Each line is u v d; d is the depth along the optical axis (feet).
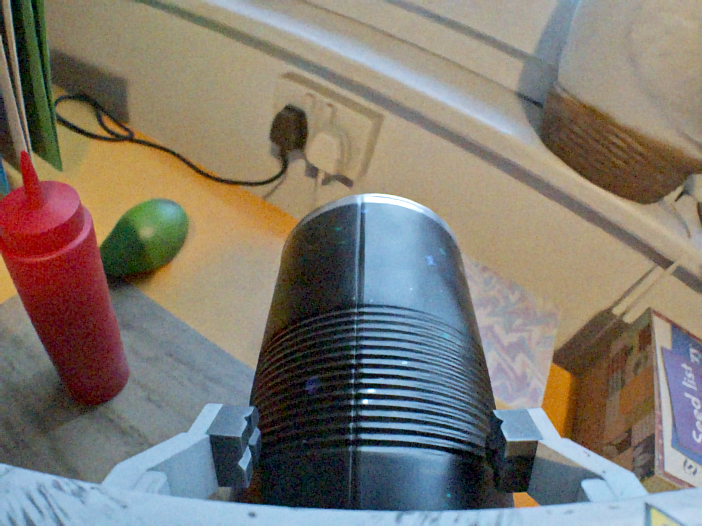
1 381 0.950
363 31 1.817
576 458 0.294
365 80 1.509
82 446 0.914
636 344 1.178
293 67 1.752
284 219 1.702
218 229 1.569
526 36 1.515
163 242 1.247
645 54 0.943
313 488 0.340
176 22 1.952
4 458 0.829
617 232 1.389
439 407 0.403
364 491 0.329
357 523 0.218
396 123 1.643
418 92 1.433
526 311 1.314
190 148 2.396
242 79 1.930
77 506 0.214
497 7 1.508
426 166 1.673
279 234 1.632
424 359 0.439
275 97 1.748
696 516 0.192
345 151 1.672
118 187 1.594
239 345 1.249
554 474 0.310
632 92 1.025
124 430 0.974
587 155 1.211
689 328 1.391
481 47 1.695
